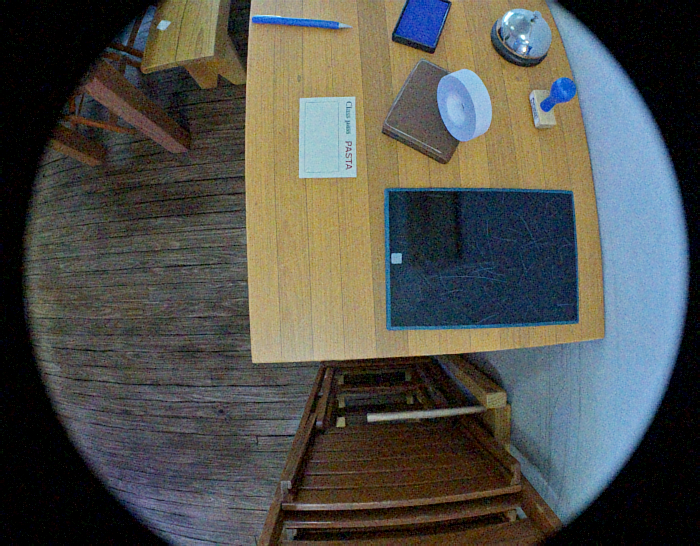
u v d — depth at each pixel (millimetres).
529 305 337
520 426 559
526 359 543
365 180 350
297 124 353
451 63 356
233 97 1367
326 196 350
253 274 347
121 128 1296
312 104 352
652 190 263
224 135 1360
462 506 439
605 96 308
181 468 1303
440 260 338
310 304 345
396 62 356
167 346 1325
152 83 1372
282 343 344
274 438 1310
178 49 915
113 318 1329
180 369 1321
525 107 354
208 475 1302
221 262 1339
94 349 1324
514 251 339
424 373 1010
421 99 336
